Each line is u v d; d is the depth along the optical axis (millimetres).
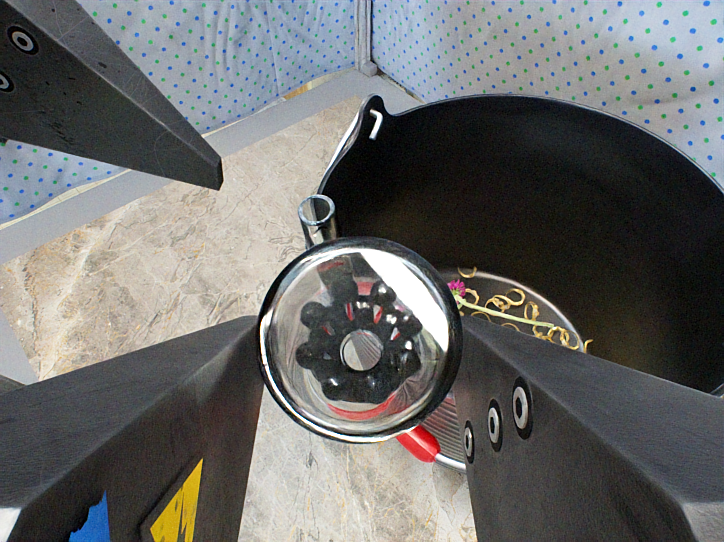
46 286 621
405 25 816
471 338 101
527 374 69
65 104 155
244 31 743
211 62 738
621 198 490
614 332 528
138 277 631
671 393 60
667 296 458
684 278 440
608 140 477
